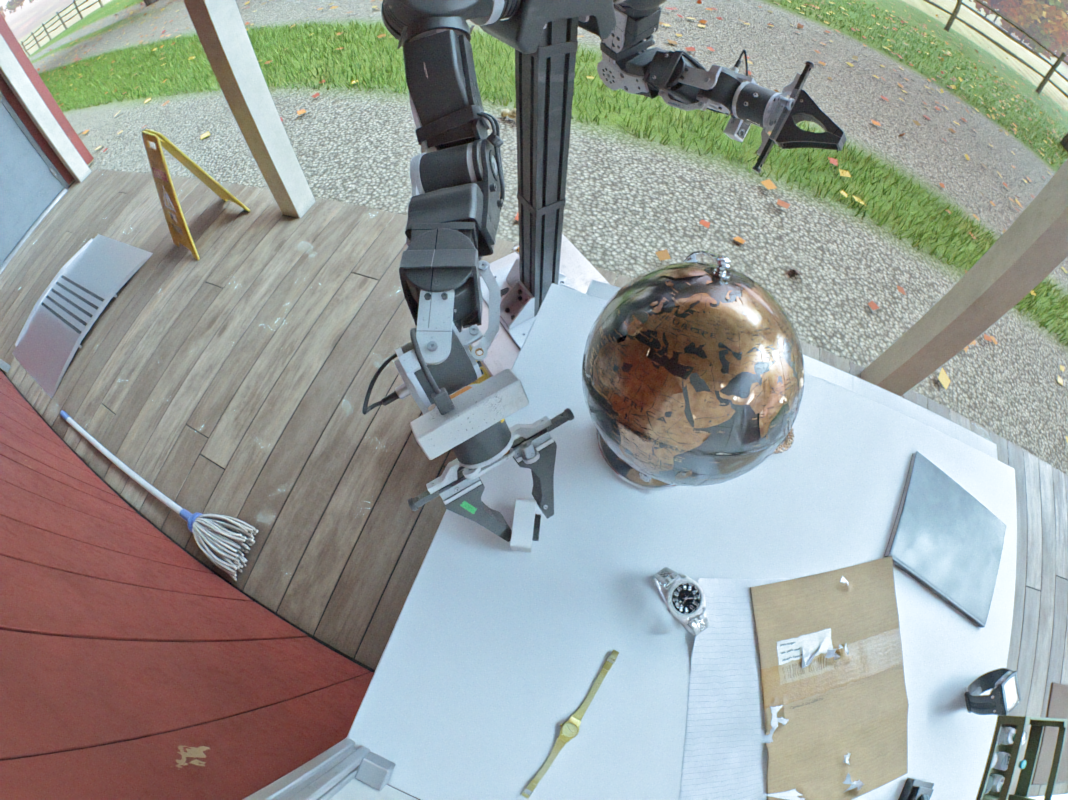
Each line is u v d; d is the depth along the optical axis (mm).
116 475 1327
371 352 1541
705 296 314
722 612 445
